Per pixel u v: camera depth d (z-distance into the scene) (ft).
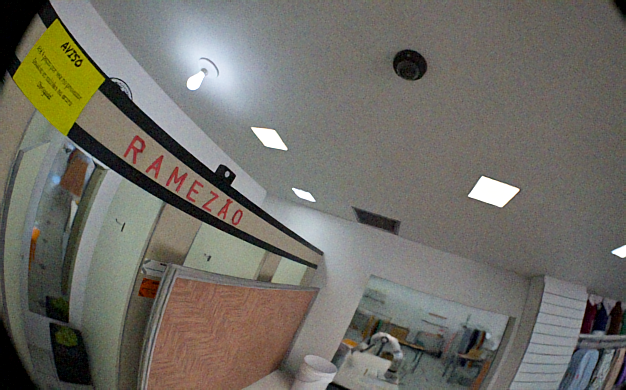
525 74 1.031
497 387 3.475
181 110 4.499
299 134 3.626
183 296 1.885
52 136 1.452
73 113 0.750
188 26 1.817
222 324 2.605
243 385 3.547
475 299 5.343
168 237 2.133
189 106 4.149
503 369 3.823
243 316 3.078
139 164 1.609
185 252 2.418
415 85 1.804
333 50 1.799
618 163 0.701
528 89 1.121
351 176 4.324
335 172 4.465
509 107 1.407
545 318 3.477
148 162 1.704
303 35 1.723
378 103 2.260
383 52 1.614
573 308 3.075
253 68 2.413
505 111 1.473
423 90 1.813
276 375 4.885
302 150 4.149
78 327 2.059
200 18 1.677
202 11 1.566
